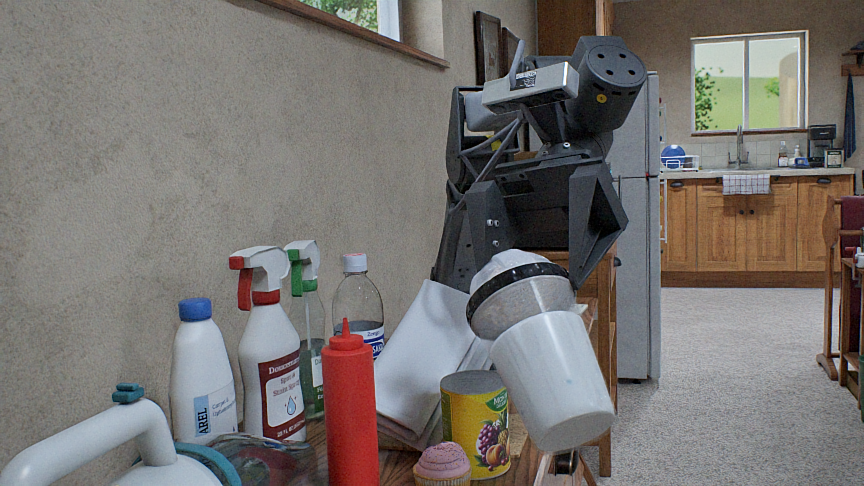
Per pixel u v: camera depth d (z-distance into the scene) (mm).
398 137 1823
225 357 831
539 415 580
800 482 2554
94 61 811
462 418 832
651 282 3588
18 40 710
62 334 763
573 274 642
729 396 3452
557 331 604
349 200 1517
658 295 3587
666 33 6302
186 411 780
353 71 1543
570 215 653
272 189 1203
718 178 5774
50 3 749
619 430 3107
